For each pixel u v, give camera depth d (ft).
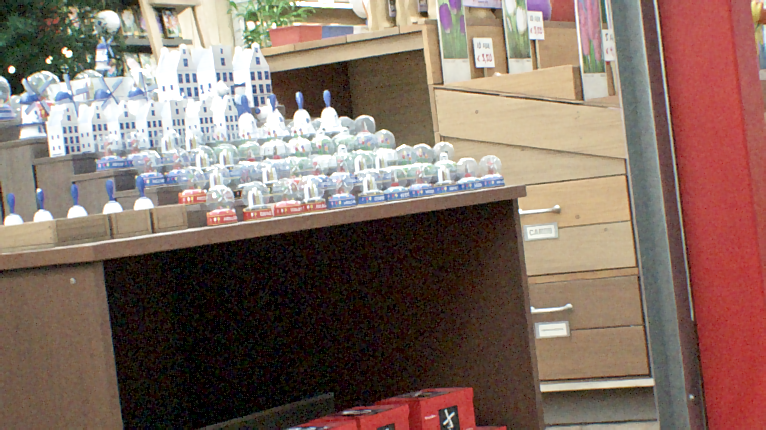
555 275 16.391
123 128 10.555
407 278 12.064
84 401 8.717
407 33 17.577
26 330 8.903
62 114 10.199
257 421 11.518
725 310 11.308
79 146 10.284
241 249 12.866
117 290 12.793
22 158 10.327
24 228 8.860
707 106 11.261
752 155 11.242
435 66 16.880
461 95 16.680
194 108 11.157
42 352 8.852
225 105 11.292
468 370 11.850
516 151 16.477
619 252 16.066
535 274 16.466
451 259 11.850
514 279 11.587
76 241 8.868
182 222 9.474
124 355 12.795
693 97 11.299
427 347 12.021
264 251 12.747
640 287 16.047
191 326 13.202
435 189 11.115
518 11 18.462
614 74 16.939
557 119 16.250
